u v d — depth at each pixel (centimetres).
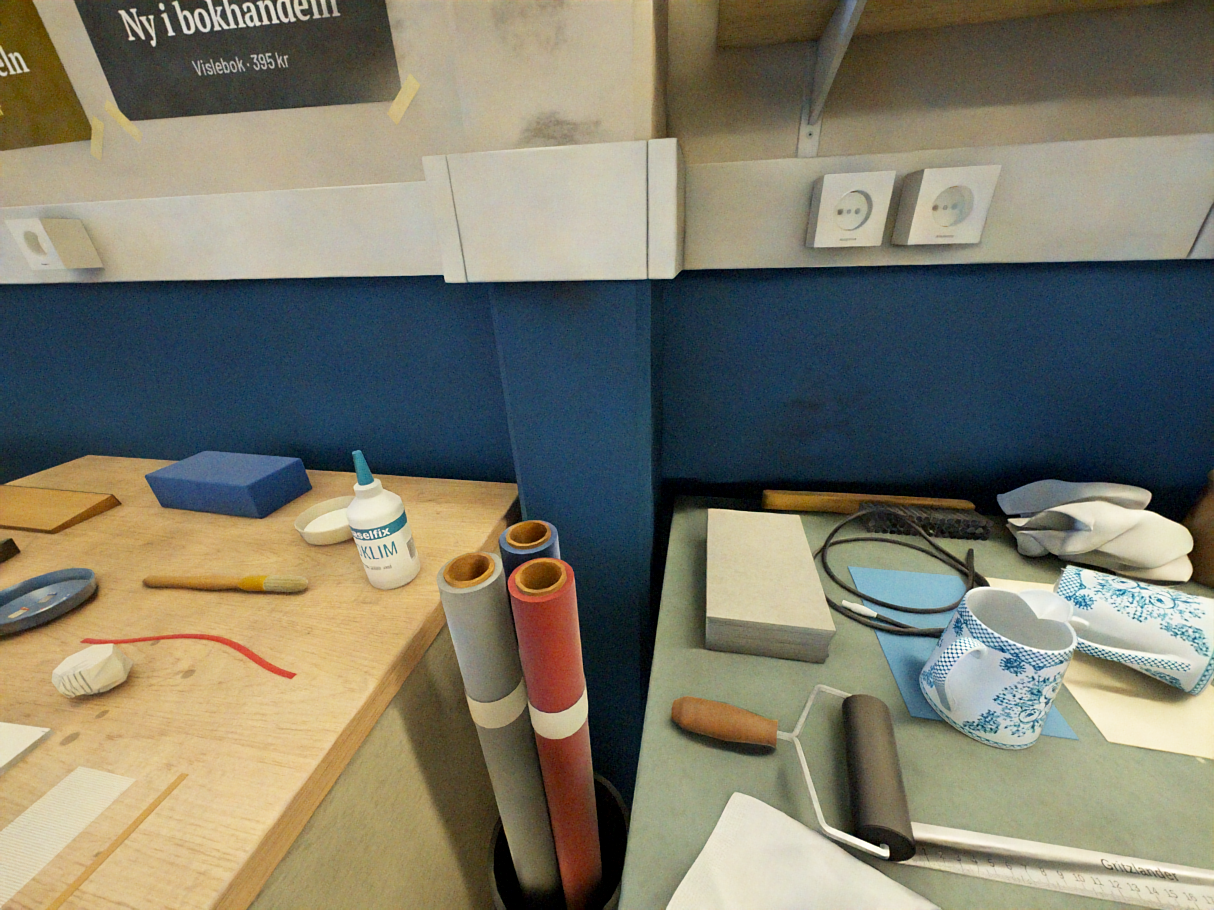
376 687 42.8
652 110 44.4
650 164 41.6
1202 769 33.9
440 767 57.2
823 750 35.9
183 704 41.3
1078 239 51.1
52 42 67.8
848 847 30.2
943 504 63.1
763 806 31.7
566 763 46.4
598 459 60.0
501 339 55.0
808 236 54.9
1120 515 49.2
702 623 48.3
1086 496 55.4
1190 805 31.8
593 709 84.4
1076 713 38.1
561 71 42.1
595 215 44.3
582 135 44.1
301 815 35.1
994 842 30.1
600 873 61.3
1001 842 30.1
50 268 72.3
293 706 40.8
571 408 57.4
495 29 41.6
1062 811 31.7
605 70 41.5
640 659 76.0
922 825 31.1
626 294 50.0
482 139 45.8
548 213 45.0
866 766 31.6
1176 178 47.4
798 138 56.0
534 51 41.8
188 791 34.6
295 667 44.6
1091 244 51.1
